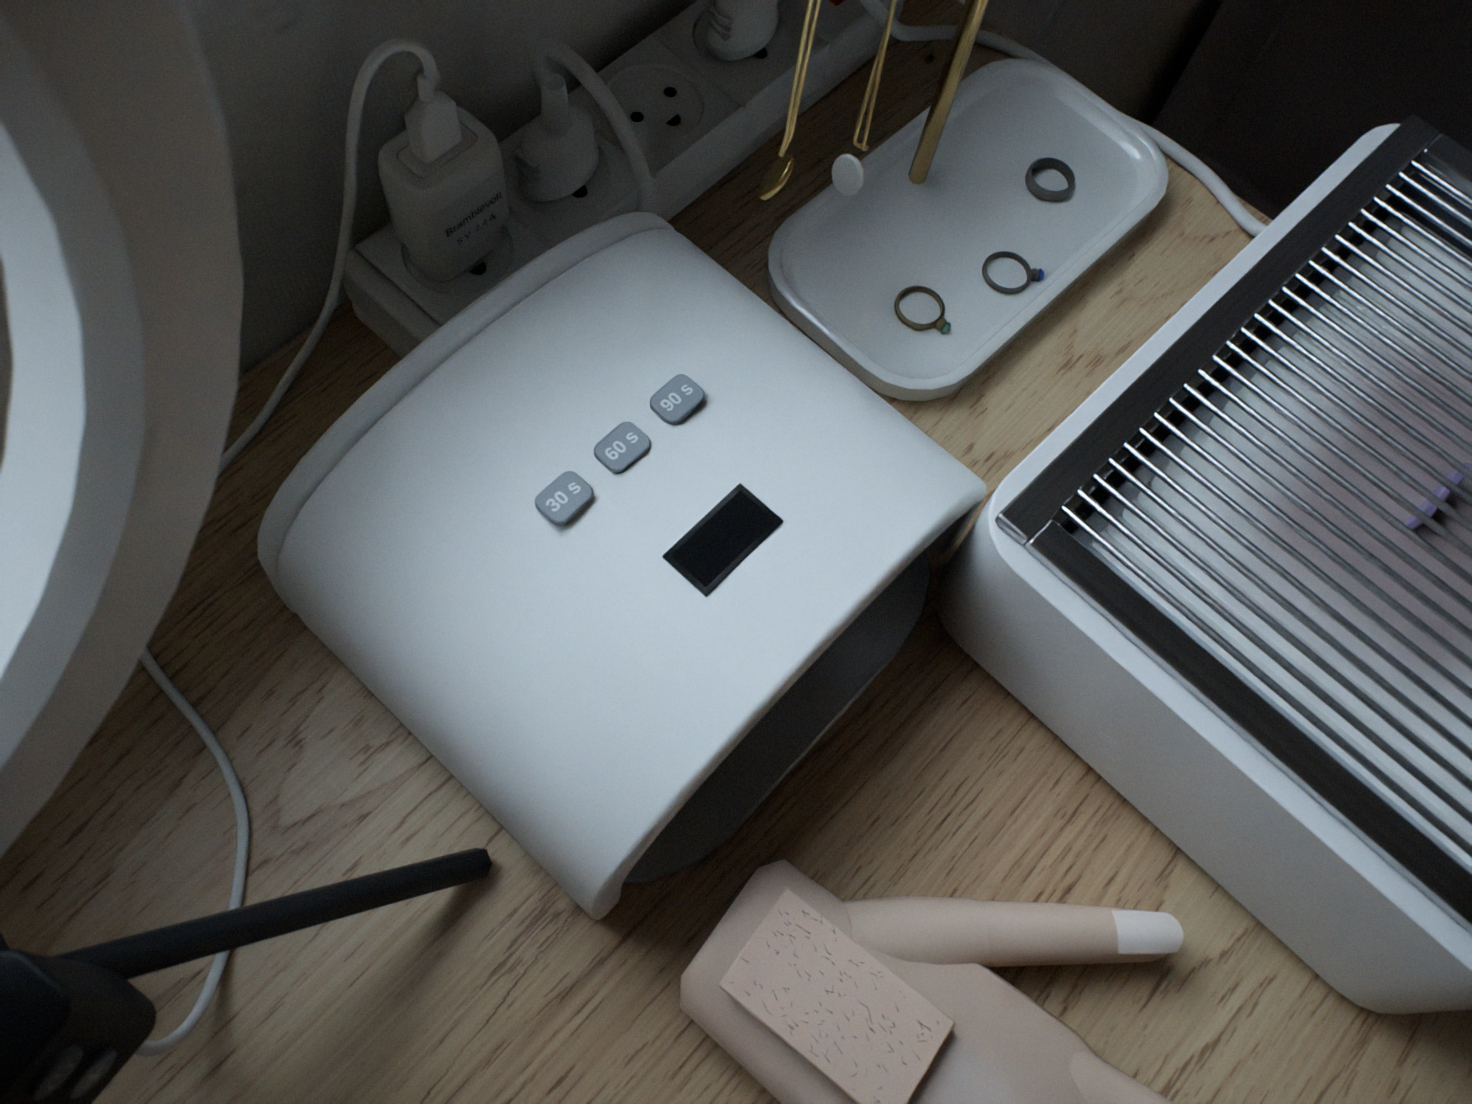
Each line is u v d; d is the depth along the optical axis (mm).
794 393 382
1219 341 396
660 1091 367
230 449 439
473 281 440
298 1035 366
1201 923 401
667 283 396
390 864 387
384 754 402
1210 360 399
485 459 357
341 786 396
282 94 383
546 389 367
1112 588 356
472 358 369
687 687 335
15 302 174
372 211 455
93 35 138
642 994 378
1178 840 398
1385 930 343
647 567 346
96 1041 259
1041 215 509
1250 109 1295
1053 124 530
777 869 371
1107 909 384
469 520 352
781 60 495
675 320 387
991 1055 354
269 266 432
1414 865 329
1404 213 448
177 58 149
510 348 371
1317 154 1276
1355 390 393
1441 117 1166
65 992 243
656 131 476
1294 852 351
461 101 452
